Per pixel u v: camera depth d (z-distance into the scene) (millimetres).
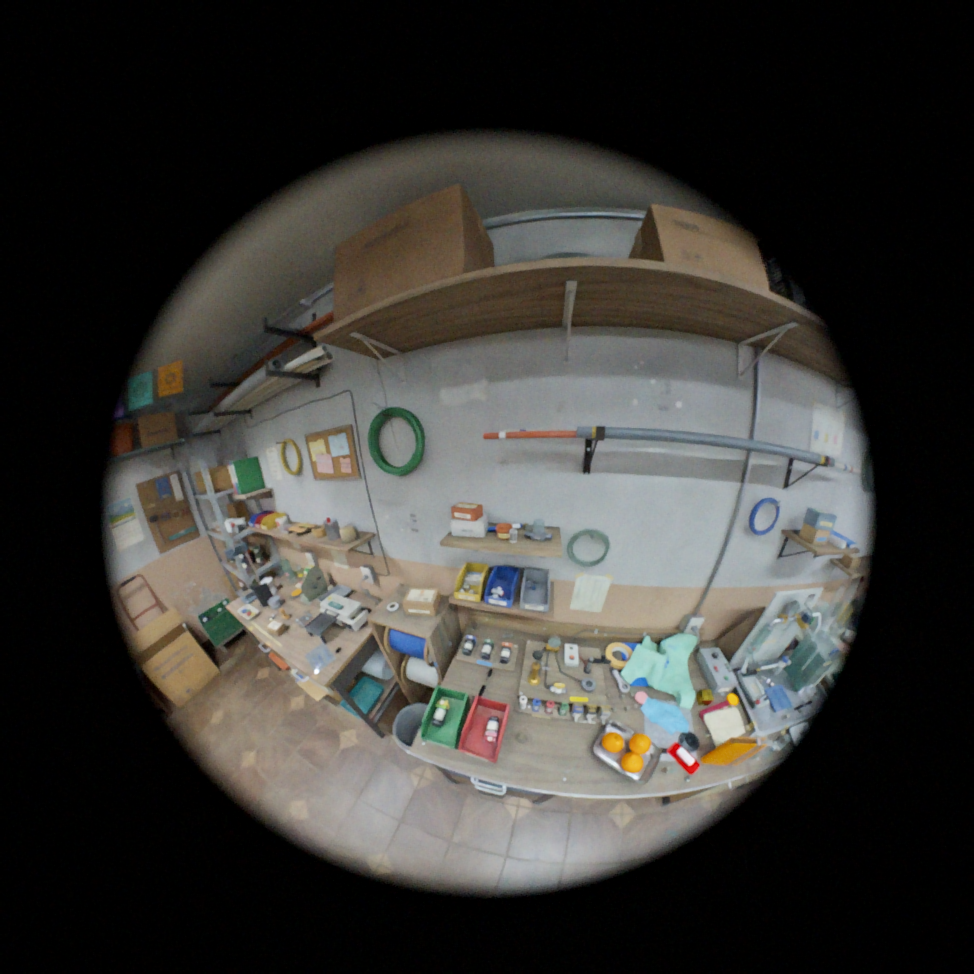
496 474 823
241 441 1246
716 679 569
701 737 430
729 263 198
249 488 1181
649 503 705
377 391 824
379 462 890
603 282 340
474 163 239
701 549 698
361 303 438
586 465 718
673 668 717
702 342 469
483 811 678
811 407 369
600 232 416
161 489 991
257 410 1077
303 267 519
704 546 691
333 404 903
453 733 603
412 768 888
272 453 1156
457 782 826
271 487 1287
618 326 534
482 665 869
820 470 418
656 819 453
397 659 1107
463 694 696
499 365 679
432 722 613
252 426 1136
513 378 684
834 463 297
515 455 778
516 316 526
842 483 370
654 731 513
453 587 1095
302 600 1228
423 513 978
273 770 639
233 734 726
